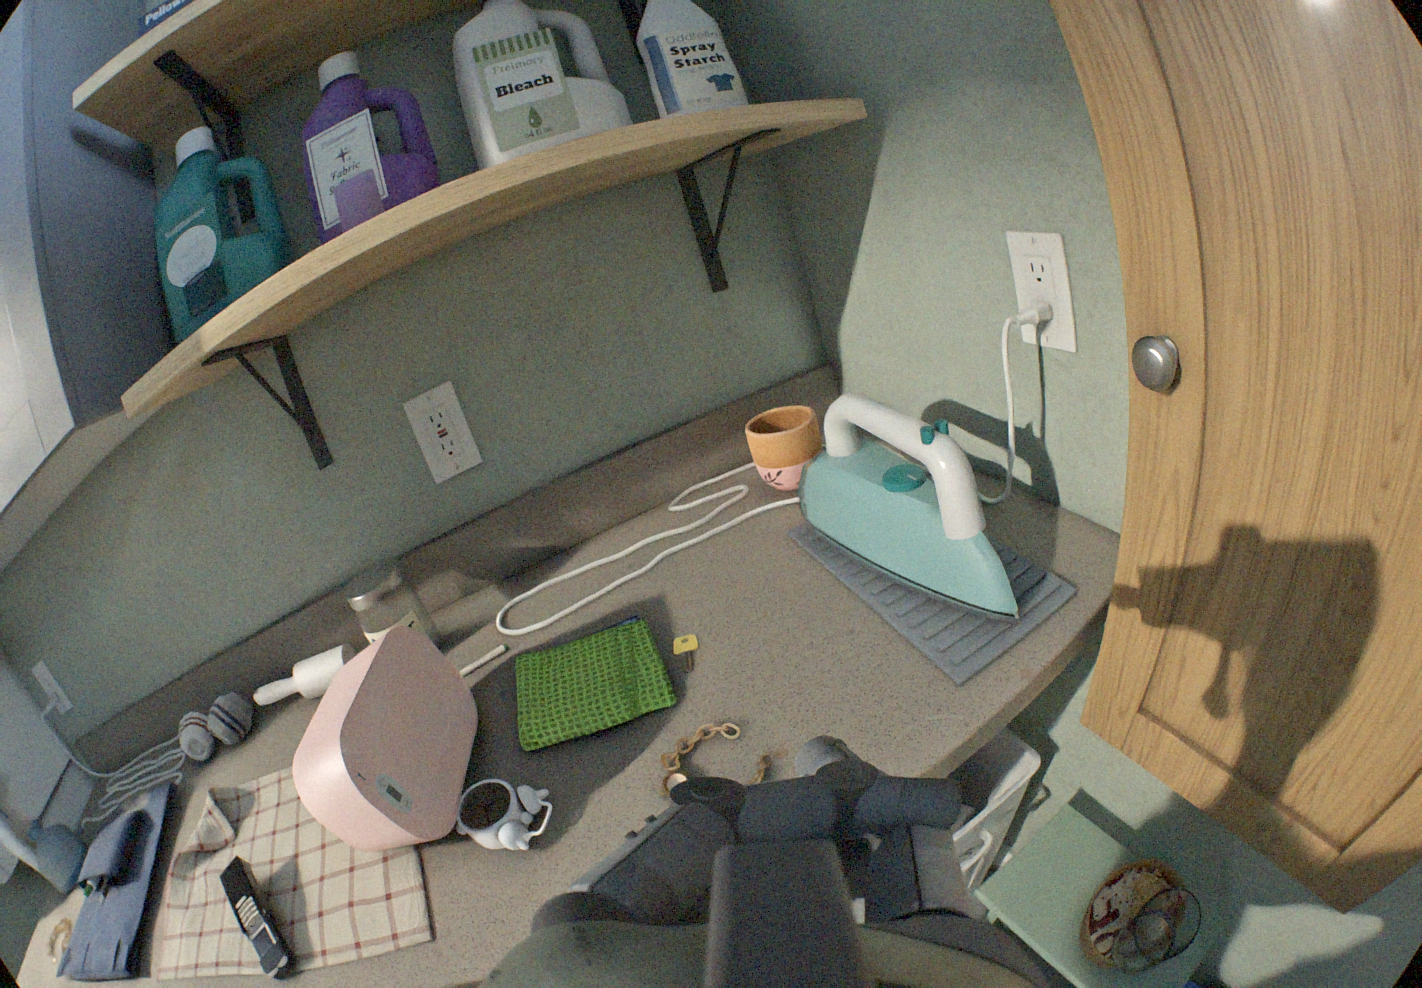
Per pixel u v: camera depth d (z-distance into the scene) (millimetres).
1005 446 586
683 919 95
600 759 428
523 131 441
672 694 470
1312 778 147
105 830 266
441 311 621
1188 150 154
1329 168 77
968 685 386
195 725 482
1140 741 330
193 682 550
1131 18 127
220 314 306
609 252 684
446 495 694
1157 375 220
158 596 510
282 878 314
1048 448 522
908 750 355
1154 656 304
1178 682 288
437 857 351
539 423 719
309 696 570
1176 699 292
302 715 557
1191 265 187
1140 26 126
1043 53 281
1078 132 305
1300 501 163
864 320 732
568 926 63
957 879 85
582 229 660
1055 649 378
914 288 613
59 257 173
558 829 368
